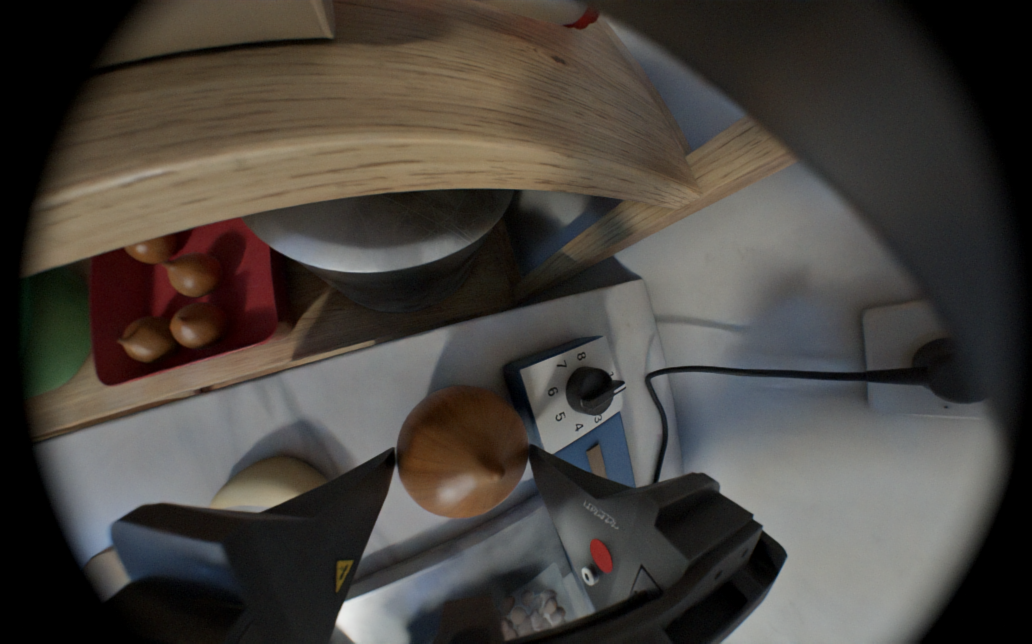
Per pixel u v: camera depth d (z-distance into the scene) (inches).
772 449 5.91
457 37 2.11
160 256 6.46
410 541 4.38
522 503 5.77
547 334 7.02
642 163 3.46
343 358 4.53
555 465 3.33
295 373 3.98
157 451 2.17
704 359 8.07
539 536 5.73
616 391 4.96
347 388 4.47
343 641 2.86
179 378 7.19
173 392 6.89
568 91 2.91
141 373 5.64
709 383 8.03
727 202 5.85
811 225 4.02
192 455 2.57
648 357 9.12
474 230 7.82
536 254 17.69
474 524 5.16
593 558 2.14
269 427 3.52
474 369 5.89
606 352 6.24
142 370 5.76
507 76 2.36
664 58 5.40
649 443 8.56
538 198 15.28
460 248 7.63
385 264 6.39
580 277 13.87
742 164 3.74
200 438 2.73
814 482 4.57
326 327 11.89
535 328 6.87
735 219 5.81
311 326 11.47
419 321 14.60
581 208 12.02
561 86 2.86
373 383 4.75
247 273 9.74
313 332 11.49
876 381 2.75
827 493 4.18
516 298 17.39
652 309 9.88
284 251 5.06
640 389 8.64
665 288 9.00
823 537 4.08
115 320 4.79
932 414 1.97
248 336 9.50
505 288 17.75
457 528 4.95
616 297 8.68
